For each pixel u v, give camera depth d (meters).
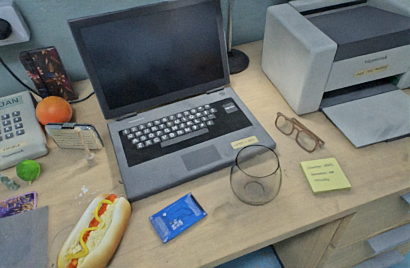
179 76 0.745
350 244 0.784
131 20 0.652
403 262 1.232
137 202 0.599
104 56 0.662
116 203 0.531
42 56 0.733
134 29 0.662
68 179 0.646
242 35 0.998
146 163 0.636
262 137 0.676
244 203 0.587
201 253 0.523
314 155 0.665
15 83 0.849
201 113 0.740
